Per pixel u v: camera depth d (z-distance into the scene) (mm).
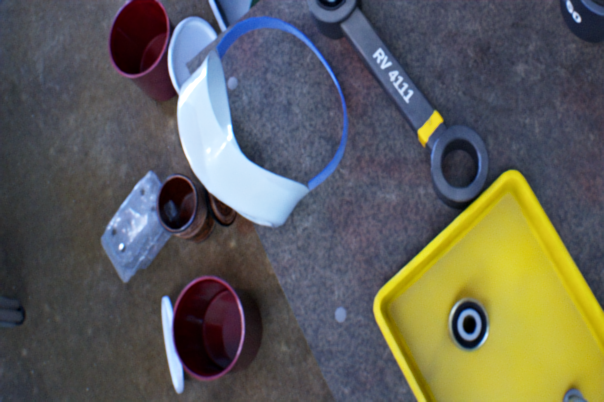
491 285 571
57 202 1399
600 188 602
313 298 575
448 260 580
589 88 637
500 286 571
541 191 604
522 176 575
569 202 599
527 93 638
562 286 569
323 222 599
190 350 1192
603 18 605
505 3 672
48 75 1511
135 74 1469
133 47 1469
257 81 649
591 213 594
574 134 622
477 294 569
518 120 628
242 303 1194
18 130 1461
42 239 1368
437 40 660
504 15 667
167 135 1453
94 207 1395
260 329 1278
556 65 647
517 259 579
